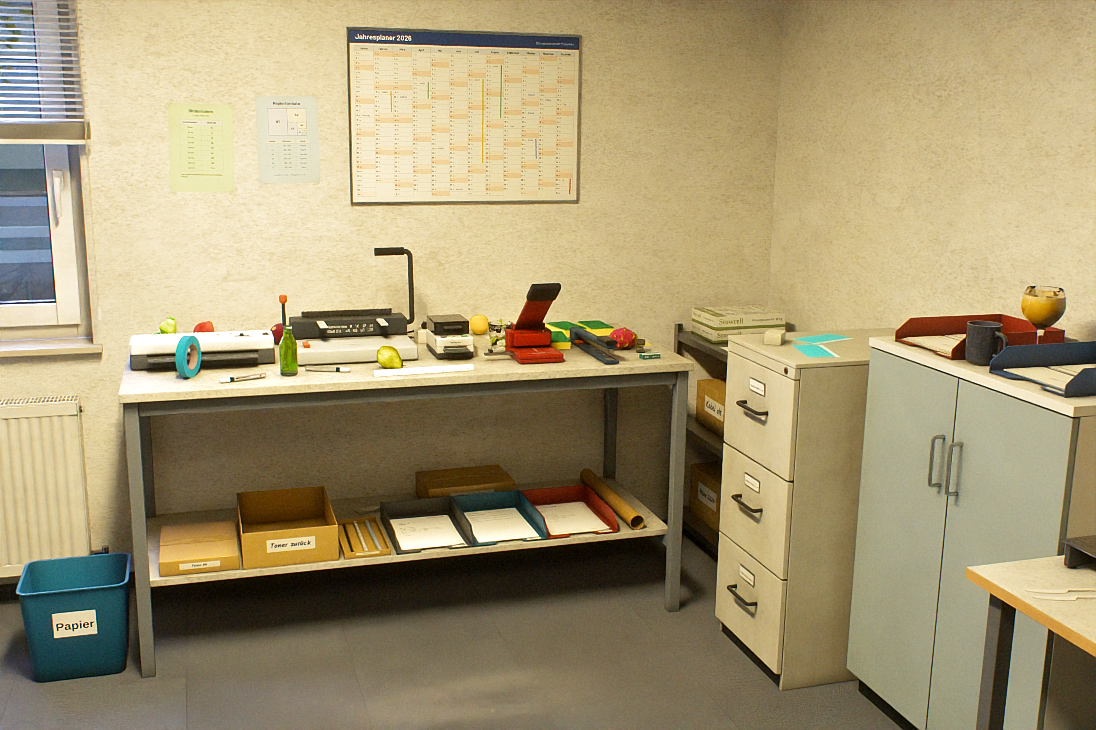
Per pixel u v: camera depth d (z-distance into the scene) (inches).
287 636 148.44
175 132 151.93
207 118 152.75
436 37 159.26
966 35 133.76
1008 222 128.48
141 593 134.89
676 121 172.71
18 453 149.41
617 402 179.60
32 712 128.98
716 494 173.78
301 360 143.43
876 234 153.52
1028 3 123.67
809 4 166.97
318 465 167.35
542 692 135.10
